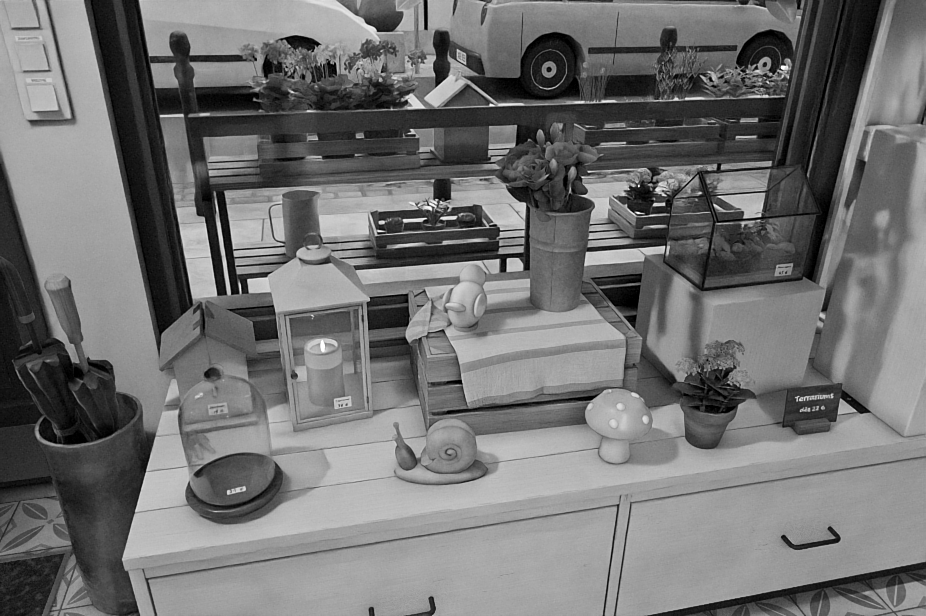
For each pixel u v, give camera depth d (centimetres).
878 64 160.4
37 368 123.1
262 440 137.2
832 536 148.6
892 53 163.7
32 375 124.0
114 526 143.8
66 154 134.2
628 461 132.4
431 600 129.1
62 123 131.8
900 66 165.7
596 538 133.0
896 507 149.1
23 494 187.9
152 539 113.6
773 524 142.6
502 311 145.8
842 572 154.9
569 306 145.6
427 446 124.0
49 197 136.9
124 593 151.1
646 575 140.8
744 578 148.2
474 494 123.9
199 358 134.5
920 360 134.1
